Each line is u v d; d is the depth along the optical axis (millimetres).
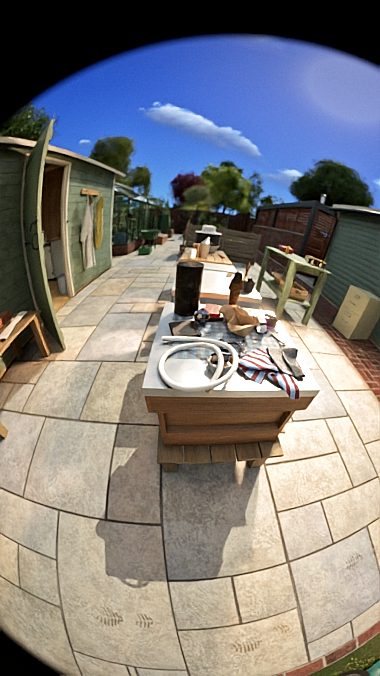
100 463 817
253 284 1054
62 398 1008
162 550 602
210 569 579
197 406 520
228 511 806
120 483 779
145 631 258
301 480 983
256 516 806
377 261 2502
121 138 10974
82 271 2155
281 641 283
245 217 10726
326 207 3897
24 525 388
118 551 535
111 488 745
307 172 13546
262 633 330
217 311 718
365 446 1221
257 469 1000
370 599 397
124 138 11631
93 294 2171
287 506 862
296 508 861
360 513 838
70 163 740
